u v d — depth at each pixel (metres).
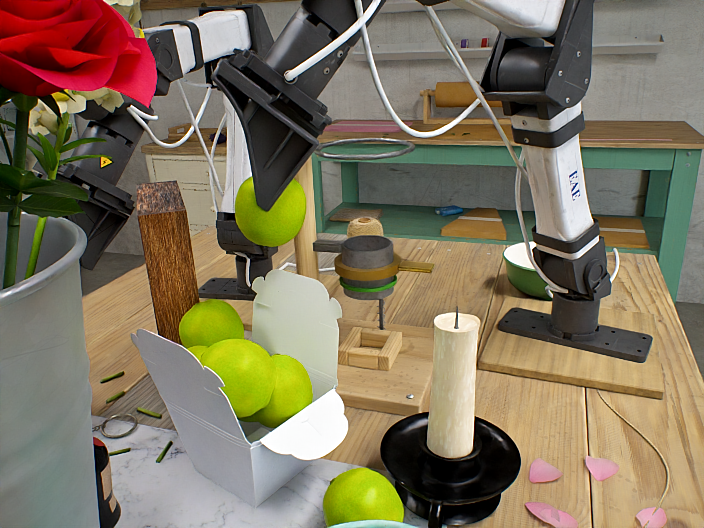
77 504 0.342
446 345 0.525
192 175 3.172
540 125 0.670
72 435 0.323
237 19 0.858
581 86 0.646
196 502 0.592
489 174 3.112
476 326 0.531
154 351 0.538
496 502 0.573
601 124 2.735
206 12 0.893
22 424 0.286
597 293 0.787
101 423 0.722
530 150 0.704
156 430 0.705
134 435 0.698
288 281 0.638
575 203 0.734
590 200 3.001
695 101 2.705
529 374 0.780
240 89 0.476
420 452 0.595
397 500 0.517
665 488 0.586
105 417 0.738
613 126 2.669
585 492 0.588
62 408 0.310
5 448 0.280
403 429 0.626
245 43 0.879
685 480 0.598
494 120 0.690
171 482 0.621
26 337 0.277
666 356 0.820
